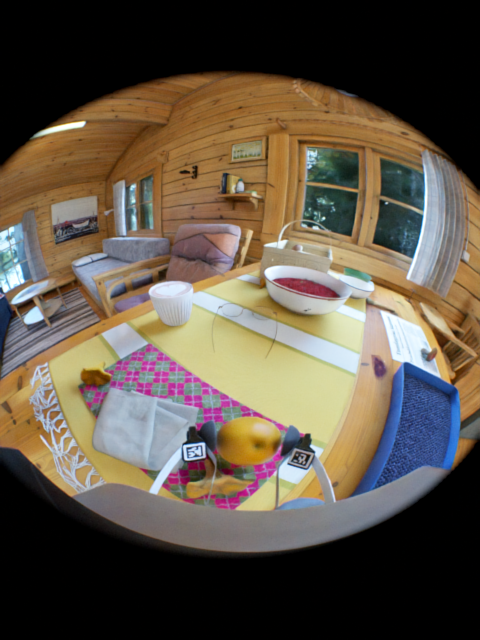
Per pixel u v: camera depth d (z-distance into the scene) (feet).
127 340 1.085
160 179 4.116
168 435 0.526
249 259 4.189
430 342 1.099
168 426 0.564
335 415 0.651
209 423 0.453
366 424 0.567
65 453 0.310
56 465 0.212
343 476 0.336
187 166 3.396
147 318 1.327
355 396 0.740
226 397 0.763
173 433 0.537
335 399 0.738
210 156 2.878
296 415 0.679
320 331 1.267
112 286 3.264
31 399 0.479
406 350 1.025
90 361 0.873
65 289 7.263
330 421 0.625
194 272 3.558
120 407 0.582
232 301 1.624
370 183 1.609
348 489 0.254
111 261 6.312
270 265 2.063
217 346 1.097
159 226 5.401
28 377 0.606
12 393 0.425
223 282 2.026
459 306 1.370
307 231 3.102
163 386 0.791
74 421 0.498
